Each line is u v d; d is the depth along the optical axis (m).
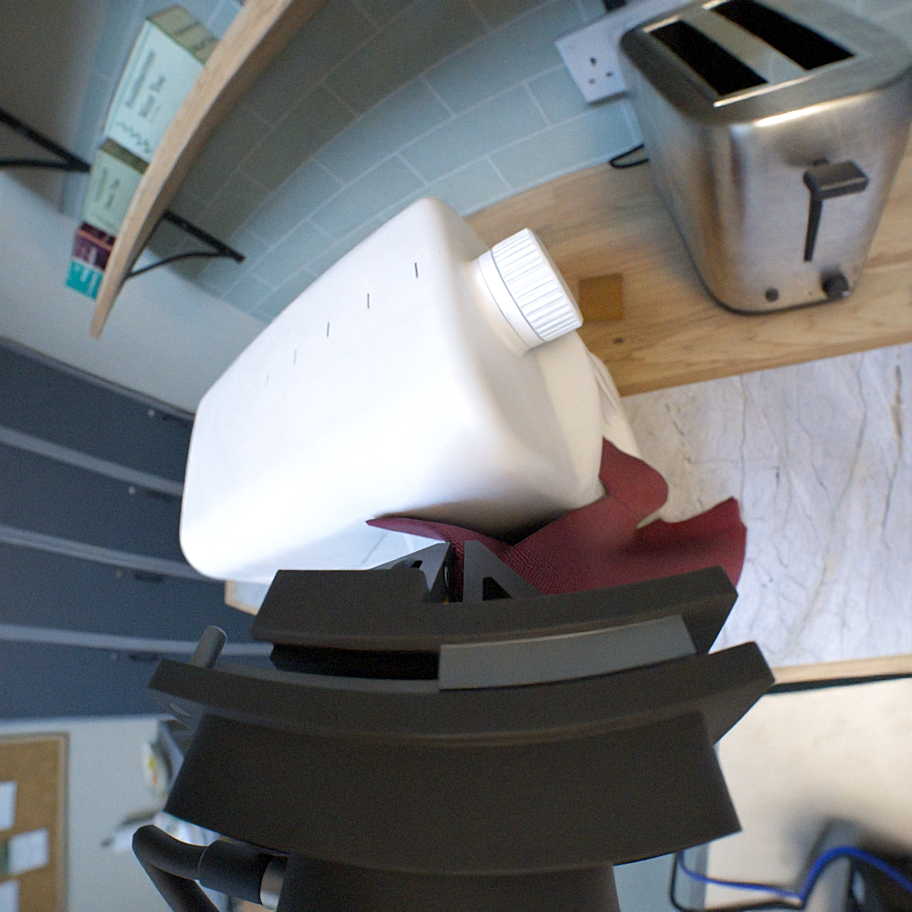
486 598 0.105
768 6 0.131
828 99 0.103
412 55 0.301
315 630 0.059
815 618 0.188
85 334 0.779
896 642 0.146
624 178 0.397
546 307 0.144
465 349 0.124
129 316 0.739
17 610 0.667
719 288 0.268
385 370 0.137
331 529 0.163
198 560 0.220
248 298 0.736
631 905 0.645
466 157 0.447
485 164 0.458
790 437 0.235
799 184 0.145
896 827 0.136
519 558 0.137
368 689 0.057
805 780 0.194
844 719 0.195
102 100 0.273
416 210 0.165
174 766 1.015
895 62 0.083
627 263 0.366
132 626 0.977
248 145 0.397
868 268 0.209
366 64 0.309
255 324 0.829
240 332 0.856
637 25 0.204
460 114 0.381
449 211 0.179
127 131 0.233
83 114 0.280
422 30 0.272
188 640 1.144
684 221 0.269
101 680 0.826
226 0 0.212
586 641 0.054
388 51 0.295
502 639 0.057
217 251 0.592
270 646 1.436
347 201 0.521
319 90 0.335
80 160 0.336
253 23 0.140
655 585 0.058
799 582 0.204
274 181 0.467
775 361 0.256
